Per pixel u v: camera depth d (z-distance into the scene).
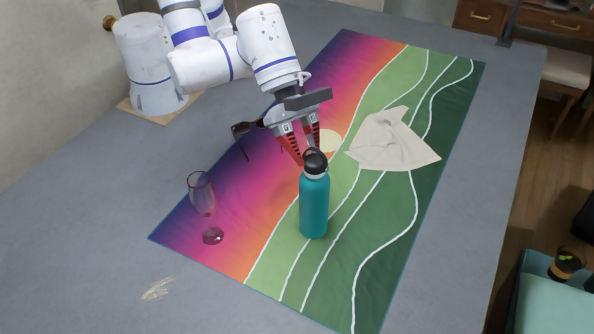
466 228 1.127
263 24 0.884
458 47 1.765
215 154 1.328
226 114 1.466
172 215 1.161
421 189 1.222
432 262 1.056
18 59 1.469
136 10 3.300
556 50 2.423
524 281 1.349
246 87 1.575
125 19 1.331
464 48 1.760
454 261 1.057
